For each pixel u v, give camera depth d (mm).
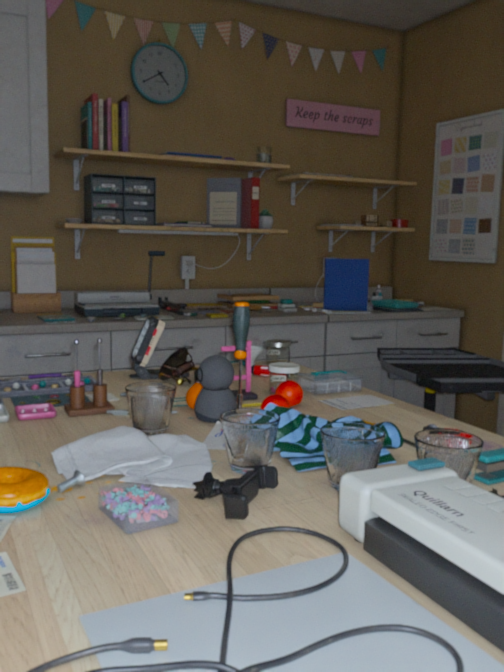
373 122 3733
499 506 678
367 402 1415
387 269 3929
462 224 3393
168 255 3337
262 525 793
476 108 3286
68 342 2571
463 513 661
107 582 654
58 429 1173
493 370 2760
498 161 3161
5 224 2988
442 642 555
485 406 3312
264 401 1243
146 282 3306
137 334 2686
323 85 3587
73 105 3047
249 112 3423
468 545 593
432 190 3599
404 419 1288
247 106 3414
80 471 952
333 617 601
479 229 3288
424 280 3688
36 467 977
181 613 603
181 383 1543
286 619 597
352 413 1325
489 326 3267
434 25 3534
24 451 1049
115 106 2928
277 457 1045
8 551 715
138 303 2935
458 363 2908
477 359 2917
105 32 3066
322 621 595
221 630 578
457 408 3492
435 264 3601
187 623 587
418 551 650
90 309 2745
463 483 742
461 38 3359
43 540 742
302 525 795
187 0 3210
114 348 2652
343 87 3642
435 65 3539
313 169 3628
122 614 599
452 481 751
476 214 3303
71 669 521
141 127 3194
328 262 3165
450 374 2655
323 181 3500
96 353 2624
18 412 1274
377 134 3755
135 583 654
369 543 714
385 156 3819
